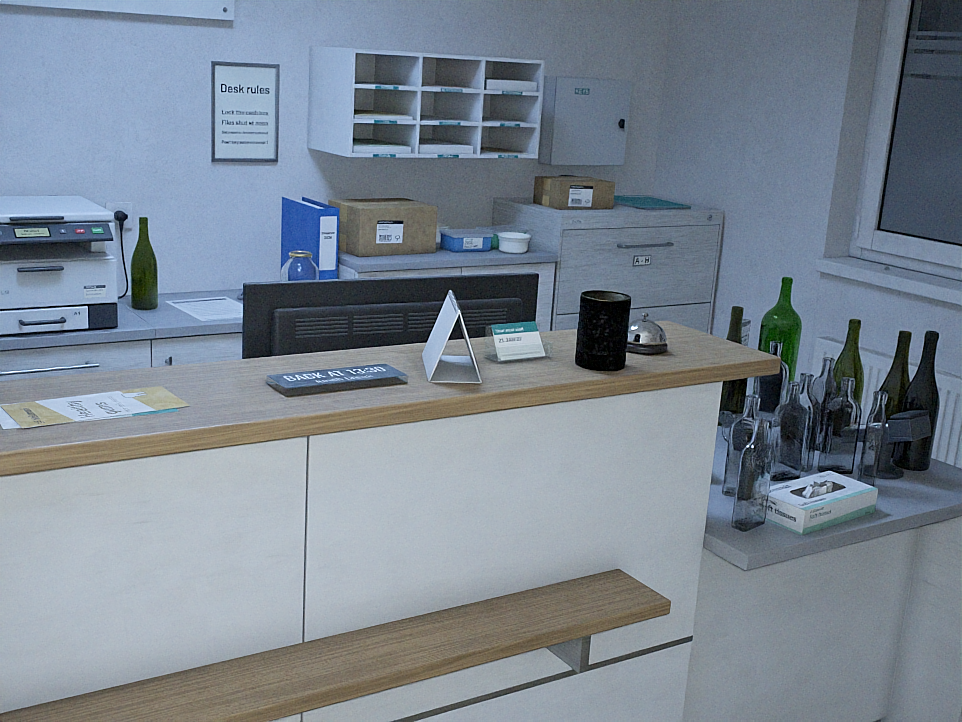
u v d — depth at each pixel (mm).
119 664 1566
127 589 1545
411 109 3833
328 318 1904
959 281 3809
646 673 2145
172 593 1582
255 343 1882
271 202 3957
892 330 3905
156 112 3673
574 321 4222
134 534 1530
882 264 4059
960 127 3770
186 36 3663
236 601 1639
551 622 1821
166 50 3641
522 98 4131
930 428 2463
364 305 1939
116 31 3547
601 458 1947
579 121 4456
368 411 1547
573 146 4470
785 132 4220
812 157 4126
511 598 1894
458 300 2021
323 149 3866
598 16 4486
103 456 1366
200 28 3681
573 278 4170
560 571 1962
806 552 2132
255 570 1643
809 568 2476
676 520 2084
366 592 1756
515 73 4153
